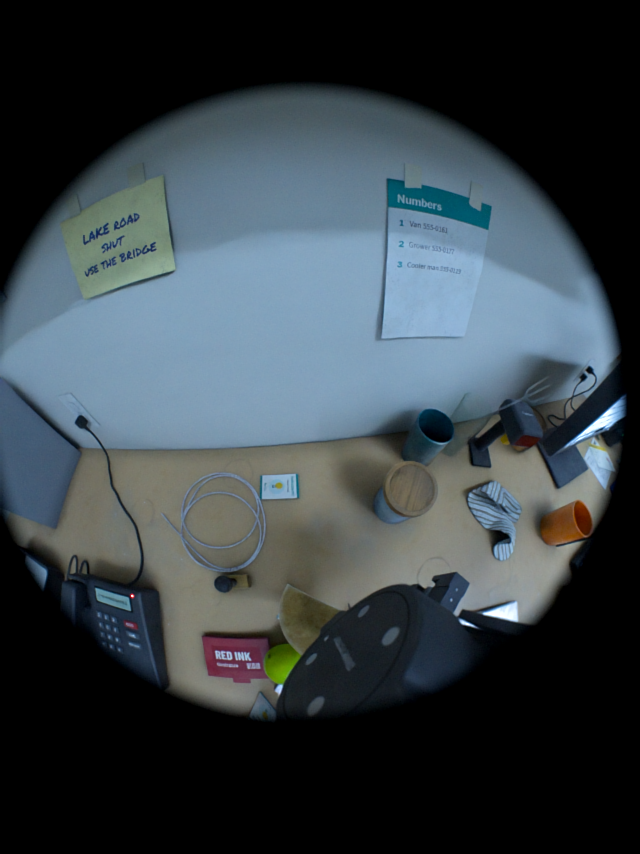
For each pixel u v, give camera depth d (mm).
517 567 190
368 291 212
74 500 310
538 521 232
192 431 385
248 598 236
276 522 327
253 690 119
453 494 326
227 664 143
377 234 162
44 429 282
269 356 272
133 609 157
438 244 159
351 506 339
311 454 413
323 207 142
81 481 349
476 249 154
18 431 202
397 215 142
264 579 260
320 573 265
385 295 211
